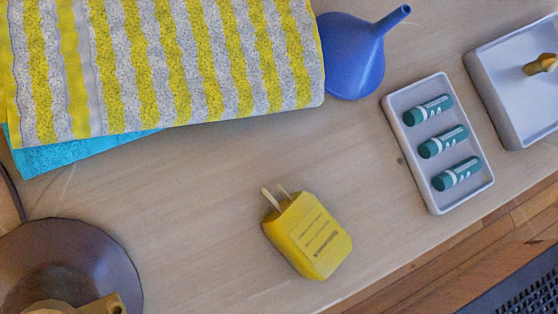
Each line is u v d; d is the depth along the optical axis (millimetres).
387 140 370
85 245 325
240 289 342
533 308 1054
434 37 393
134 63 324
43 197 350
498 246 1273
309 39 331
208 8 335
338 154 366
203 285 342
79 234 329
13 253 322
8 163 354
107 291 314
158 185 355
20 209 339
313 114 372
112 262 324
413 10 397
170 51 327
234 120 368
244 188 357
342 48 351
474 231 1279
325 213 324
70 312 178
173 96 320
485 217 1289
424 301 1201
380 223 356
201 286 342
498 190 366
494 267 1166
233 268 345
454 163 367
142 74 323
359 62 348
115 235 346
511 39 395
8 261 320
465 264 1258
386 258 351
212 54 329
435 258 1258
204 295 340
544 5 409
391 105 364
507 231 1283
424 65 386
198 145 362
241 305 340
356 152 367
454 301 1104
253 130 367
